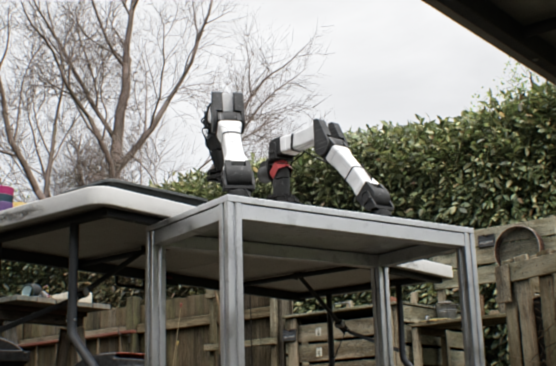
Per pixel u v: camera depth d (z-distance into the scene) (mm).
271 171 3151
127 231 2774
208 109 2888
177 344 7723
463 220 7958
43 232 2625
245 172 2494
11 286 11638
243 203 2242
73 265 2510
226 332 2144
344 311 6787
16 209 2558
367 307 6614
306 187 9179
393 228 2503
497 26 1359
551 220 6339
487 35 1429
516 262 5535
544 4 1370
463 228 2655
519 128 7933
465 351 2593
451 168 8096
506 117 7986
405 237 2521
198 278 3609
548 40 1499
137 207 2453
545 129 7715
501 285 5601
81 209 2420
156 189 2636
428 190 8383
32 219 2513
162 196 2666
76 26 19725
